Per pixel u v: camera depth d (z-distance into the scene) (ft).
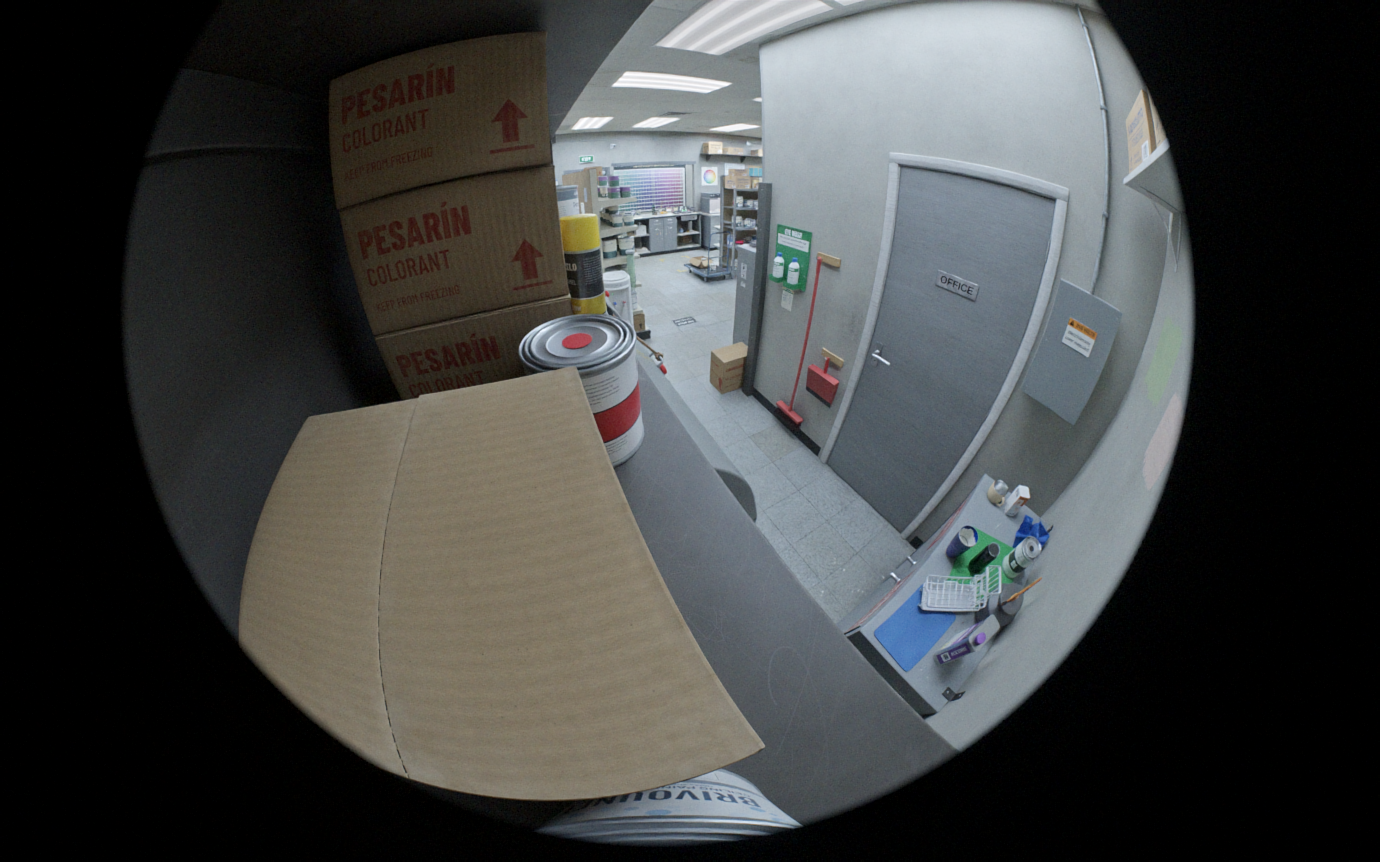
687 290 17.325
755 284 7.883
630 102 12.020
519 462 0.446
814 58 4.502
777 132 6.106
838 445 6.128
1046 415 1.957
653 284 18.391
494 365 1.067
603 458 0.464
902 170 3.802
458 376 1.023
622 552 0.319
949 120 2.759
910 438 4.359
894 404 4.700
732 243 18.689
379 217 0.734
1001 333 2.740
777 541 4.953
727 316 14.211
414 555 0.264
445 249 0.869
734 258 18.359
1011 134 1.947
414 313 0.889
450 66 0.646
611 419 0.875
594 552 0.317
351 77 0.504
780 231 6.842
